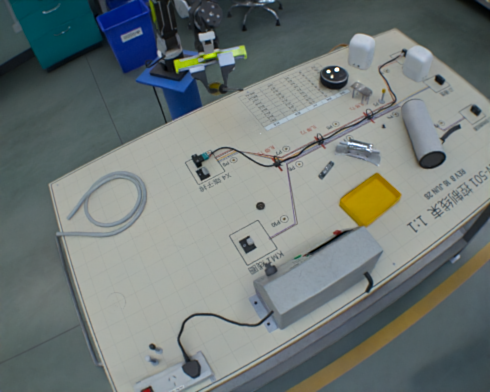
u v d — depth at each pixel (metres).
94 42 3.002
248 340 0.832
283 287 0.742
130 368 0.816
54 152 2.432
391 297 1.474
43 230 2.081
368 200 0.999
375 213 0.974
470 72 2.480
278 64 2.674
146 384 0.763
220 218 1.020
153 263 0.965
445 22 2.880
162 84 1.345
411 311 1.614
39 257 1.980
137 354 0.834
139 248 0.994
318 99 1.236
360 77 1.281
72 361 1.635
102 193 1.111
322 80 1.244
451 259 1.719
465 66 2.522
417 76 1.220
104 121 2.537
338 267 0.752
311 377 1.512
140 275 0.949
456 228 0.923
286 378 1.523
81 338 1.700
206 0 0.840
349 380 1.484
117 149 1.205
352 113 1.186
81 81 2.854
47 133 2.554
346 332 1.419
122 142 2.399
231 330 0.849
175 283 0.928
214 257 0.958
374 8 3.043
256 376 1.348
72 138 2.485
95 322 0.887
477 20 2.903
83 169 1.175
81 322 0.974
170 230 1.015
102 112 2.595
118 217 1.056
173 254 0.974
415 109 1.064
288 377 1.524
